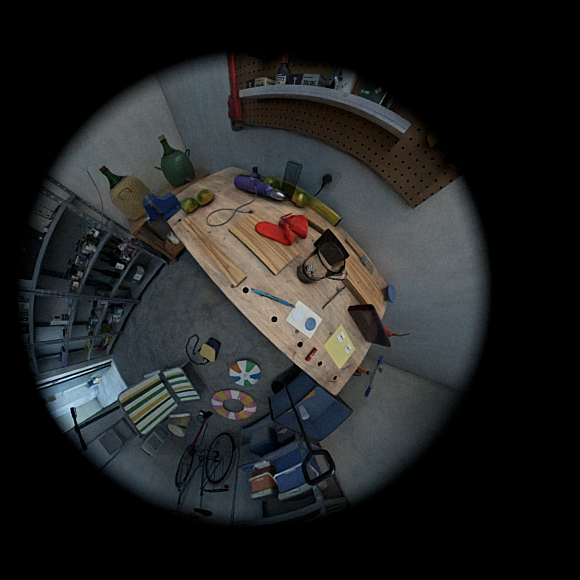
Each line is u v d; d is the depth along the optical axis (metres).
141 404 0.400
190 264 1.226
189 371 0.979
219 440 0.721
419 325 0.182
